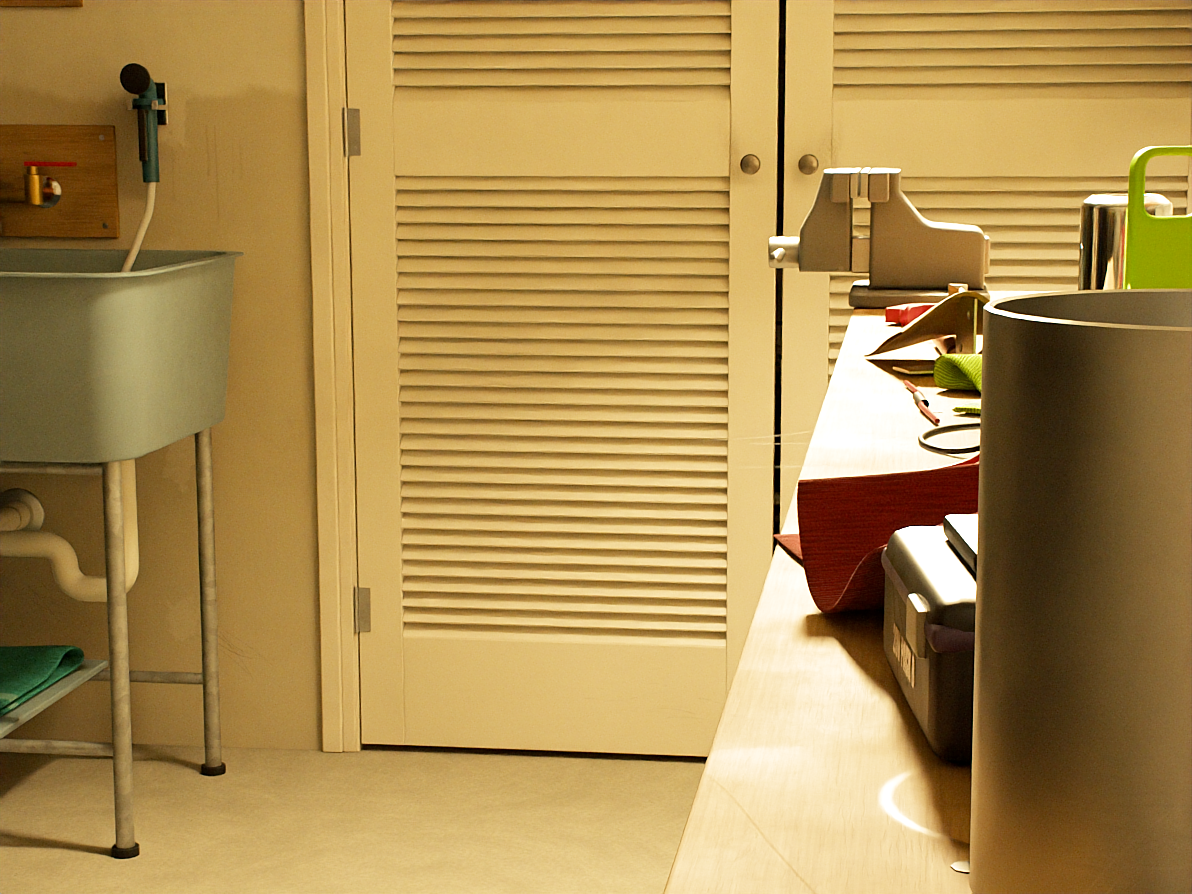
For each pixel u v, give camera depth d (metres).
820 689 0.668
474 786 3.488
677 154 3.445
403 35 3.499
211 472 3.482
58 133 3.567
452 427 3.577
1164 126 3.335
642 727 3.606
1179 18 3.318
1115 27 3.325
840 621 0.758
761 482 3.510
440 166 3.501
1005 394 0.451
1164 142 3.339
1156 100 3.331
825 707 0.648
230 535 3.651
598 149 3.461
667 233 3.477
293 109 3.519
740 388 3.490
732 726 0.628
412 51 3.482
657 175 3.455
